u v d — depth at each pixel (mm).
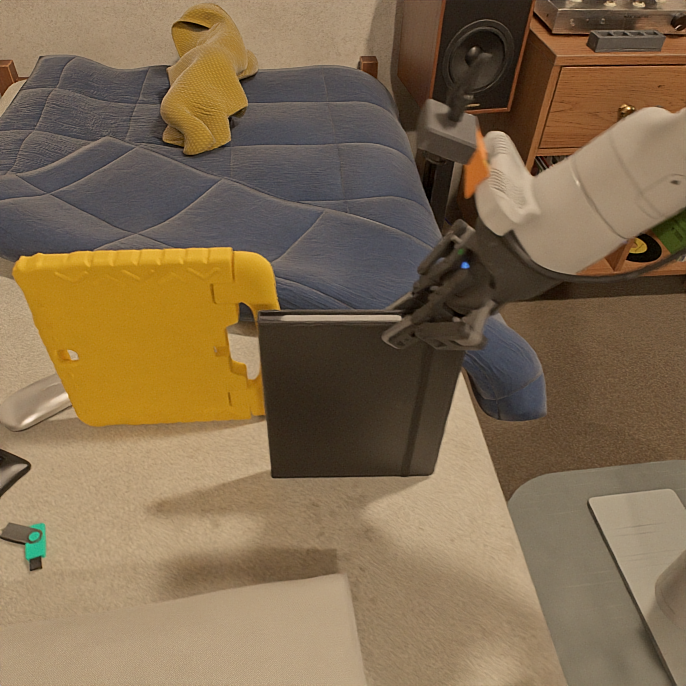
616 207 375
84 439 729
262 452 722
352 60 1608
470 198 1806
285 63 1594
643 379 1564
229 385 704
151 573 615
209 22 1337
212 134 1183
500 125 1538
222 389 708
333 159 1200
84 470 699
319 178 1146
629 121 371
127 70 1466
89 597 596
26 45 1496
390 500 679
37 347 835
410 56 1433
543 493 975
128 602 594
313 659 480
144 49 1532
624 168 365
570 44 1266
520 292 436
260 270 588
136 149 1139
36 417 731
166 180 1066
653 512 945
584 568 887
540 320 1715
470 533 653
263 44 1554
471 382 963
